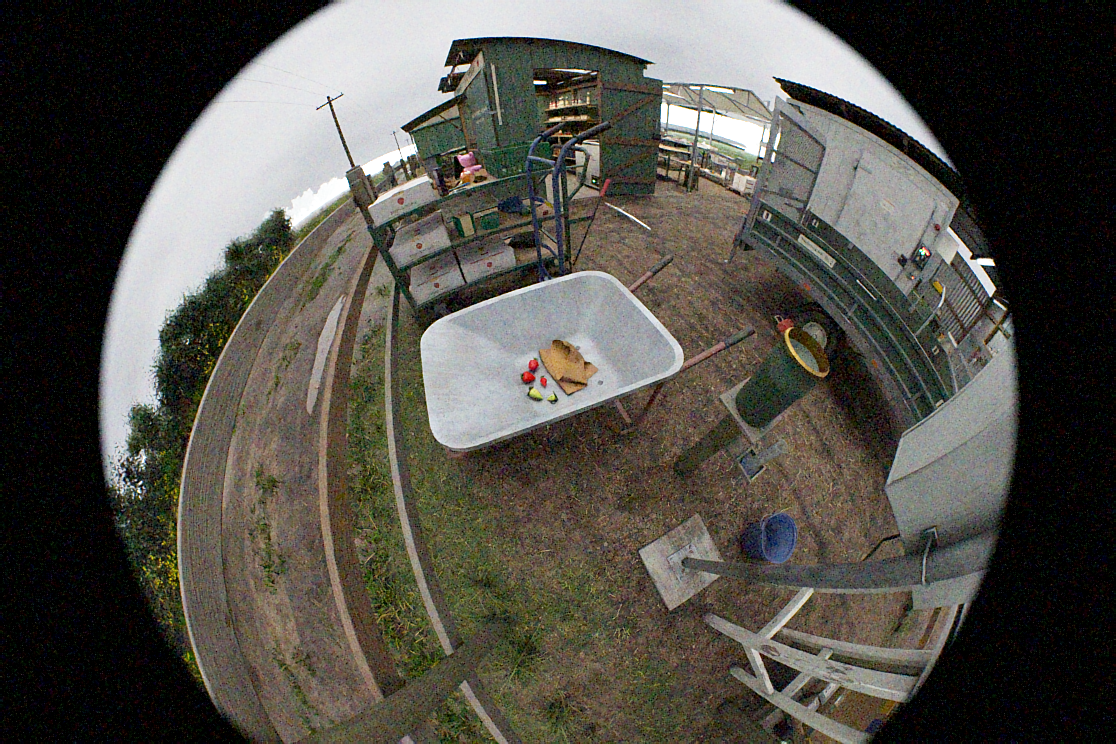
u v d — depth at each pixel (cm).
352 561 40.4
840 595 58.9
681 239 224.2
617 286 94.9
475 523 108.0
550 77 216.2
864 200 85.5
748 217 124.4
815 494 94.1
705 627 74.3
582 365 98.4
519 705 60.9
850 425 108.5
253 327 29.3
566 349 107.2
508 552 100.9
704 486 107.8
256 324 30.3
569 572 95.2
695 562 78.6
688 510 103.3
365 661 24.2
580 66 123.5
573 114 288.6
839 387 124.4
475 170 108.1
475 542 103.5
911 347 46.9
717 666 61.6
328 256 358.2
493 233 120.6
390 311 134.8
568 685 67.0
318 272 317.8
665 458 116.7
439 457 125.1
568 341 110.9
